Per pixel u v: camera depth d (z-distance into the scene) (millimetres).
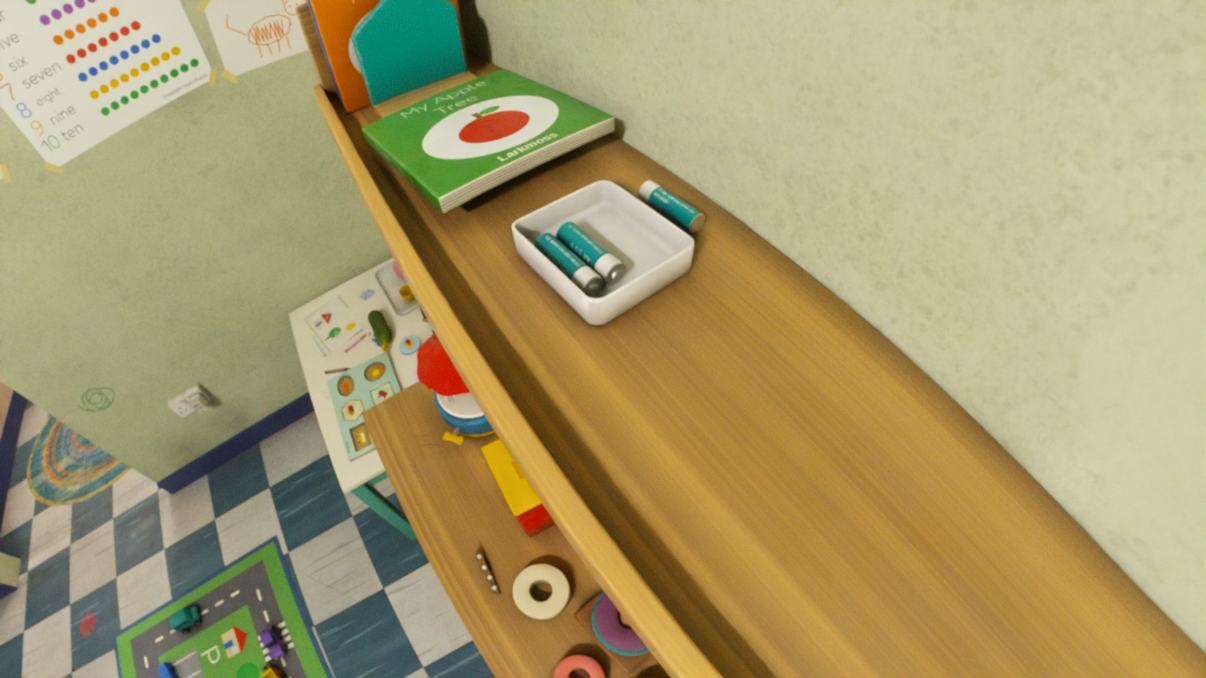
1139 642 133
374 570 1451
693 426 226
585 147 379
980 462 202
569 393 239
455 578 725
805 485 204
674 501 204
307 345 1394
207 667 1171
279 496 1604
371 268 1625
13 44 563
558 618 686
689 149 327
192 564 1402
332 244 1466
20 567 1287
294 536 1509
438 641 1314
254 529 1514
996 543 176
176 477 1545
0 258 755
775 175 273
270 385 1637
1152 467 135
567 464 216
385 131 359
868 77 188
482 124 351
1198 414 113
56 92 673
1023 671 138
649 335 260
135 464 1387
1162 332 119
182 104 898
